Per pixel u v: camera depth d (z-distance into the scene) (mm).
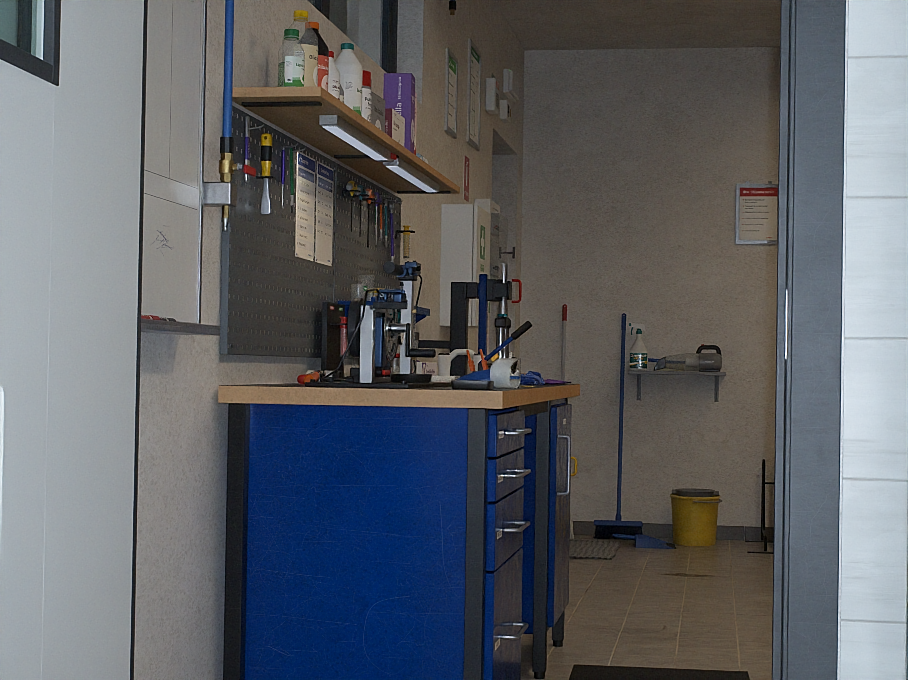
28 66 2041
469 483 3628
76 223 2226
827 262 2330
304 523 3726
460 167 7223
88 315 2278
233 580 3709
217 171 3715
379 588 3696
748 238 9301
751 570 7870
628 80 9436
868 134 2329
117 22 2381
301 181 4372
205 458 3657
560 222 9481
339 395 3658
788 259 2351
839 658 2327
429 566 3679
